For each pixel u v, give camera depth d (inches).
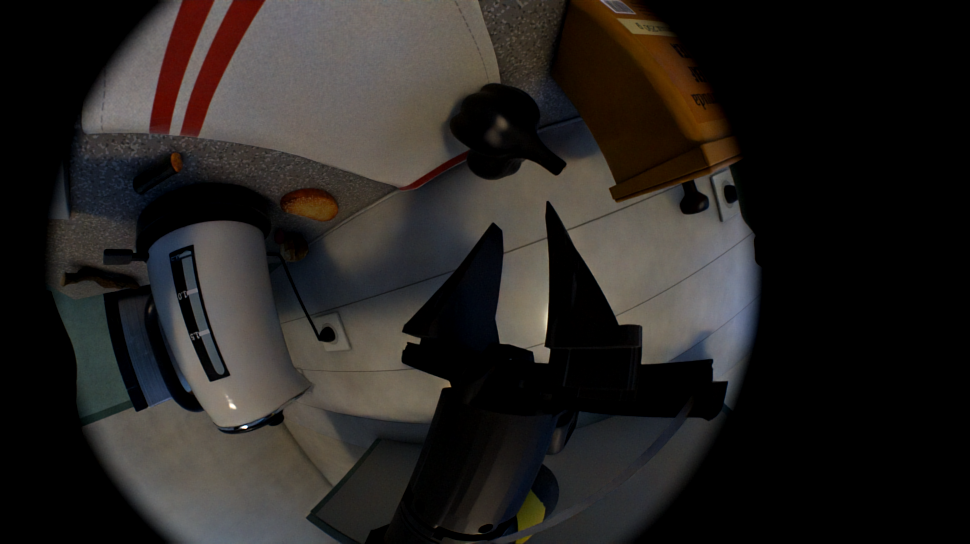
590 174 7.53
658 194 5.17
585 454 6.20
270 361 6.06
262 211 7.06
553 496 2.07
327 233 15.72
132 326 5.47
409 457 13.54
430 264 12.59
